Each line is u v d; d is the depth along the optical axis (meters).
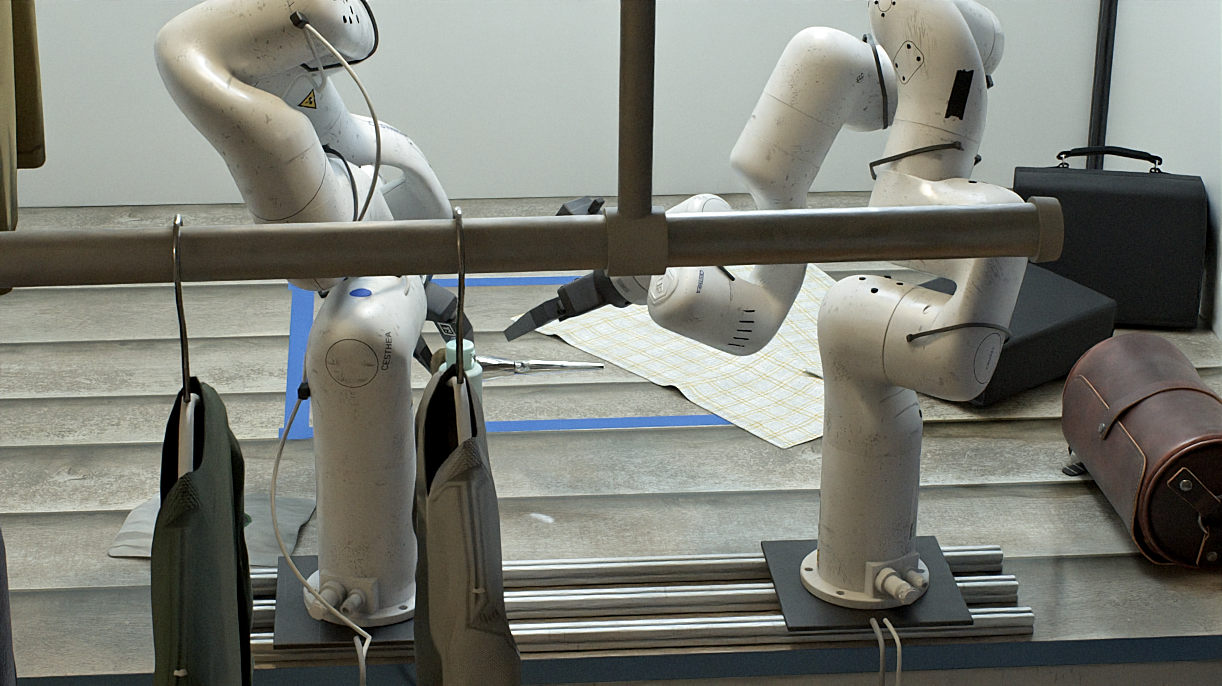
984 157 3.671
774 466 2.828
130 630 2.473
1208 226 3.213
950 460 2.847
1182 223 3.152
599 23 3.543
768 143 2.494
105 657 2.424
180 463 1.374
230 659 1.457
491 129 3.587
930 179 2.386
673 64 3.575
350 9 2.356
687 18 3.551
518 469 2.813
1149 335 2.795
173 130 3.546
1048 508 2.740
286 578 2.518
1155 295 3.179
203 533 1.348
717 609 2.517
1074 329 3.014
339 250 1.374
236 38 2.295
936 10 2.382
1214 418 2.606
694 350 3.124
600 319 3.196
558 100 3.580
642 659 2.442
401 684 2.429
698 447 2.871
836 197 3.648
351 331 2.326
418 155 2.571
